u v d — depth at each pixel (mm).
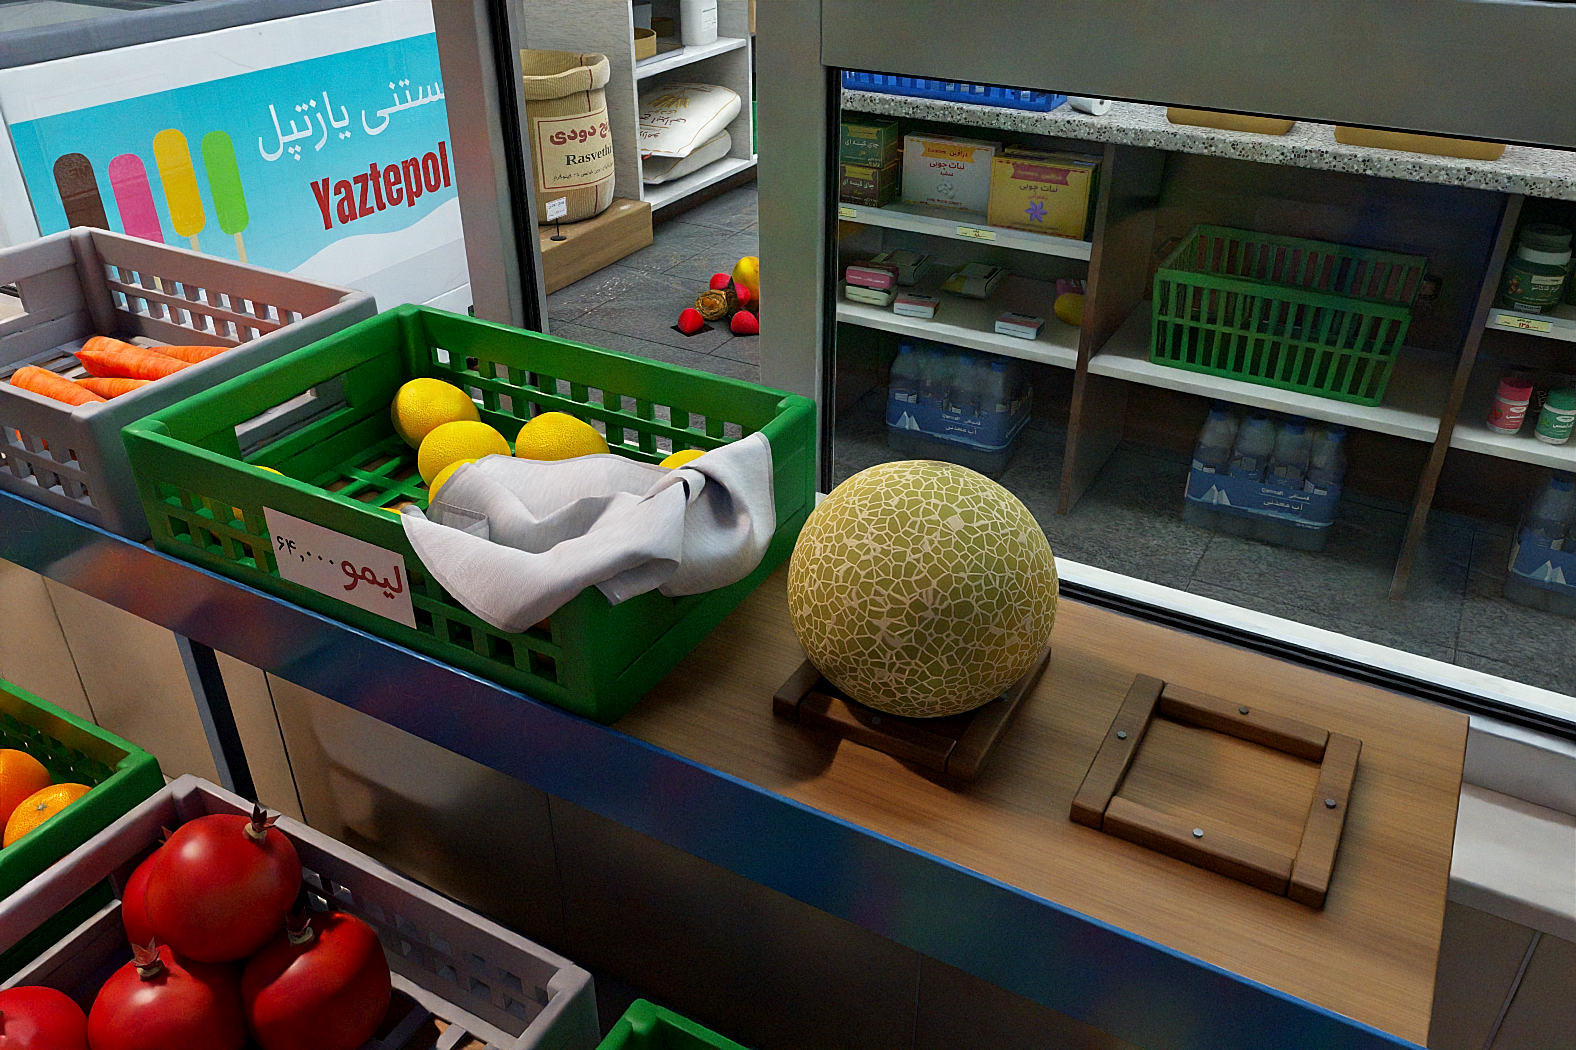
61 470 826
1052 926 557
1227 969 541
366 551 695
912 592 603
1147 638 749
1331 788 620
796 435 790
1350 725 681
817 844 611
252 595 766
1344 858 597
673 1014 709
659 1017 707
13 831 879
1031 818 620
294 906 880
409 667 717
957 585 604
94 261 1112
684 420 863
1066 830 613
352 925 792
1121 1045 996
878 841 588
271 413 999
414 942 814
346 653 743
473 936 770
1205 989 529
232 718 1409
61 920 859
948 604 603
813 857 617
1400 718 686
